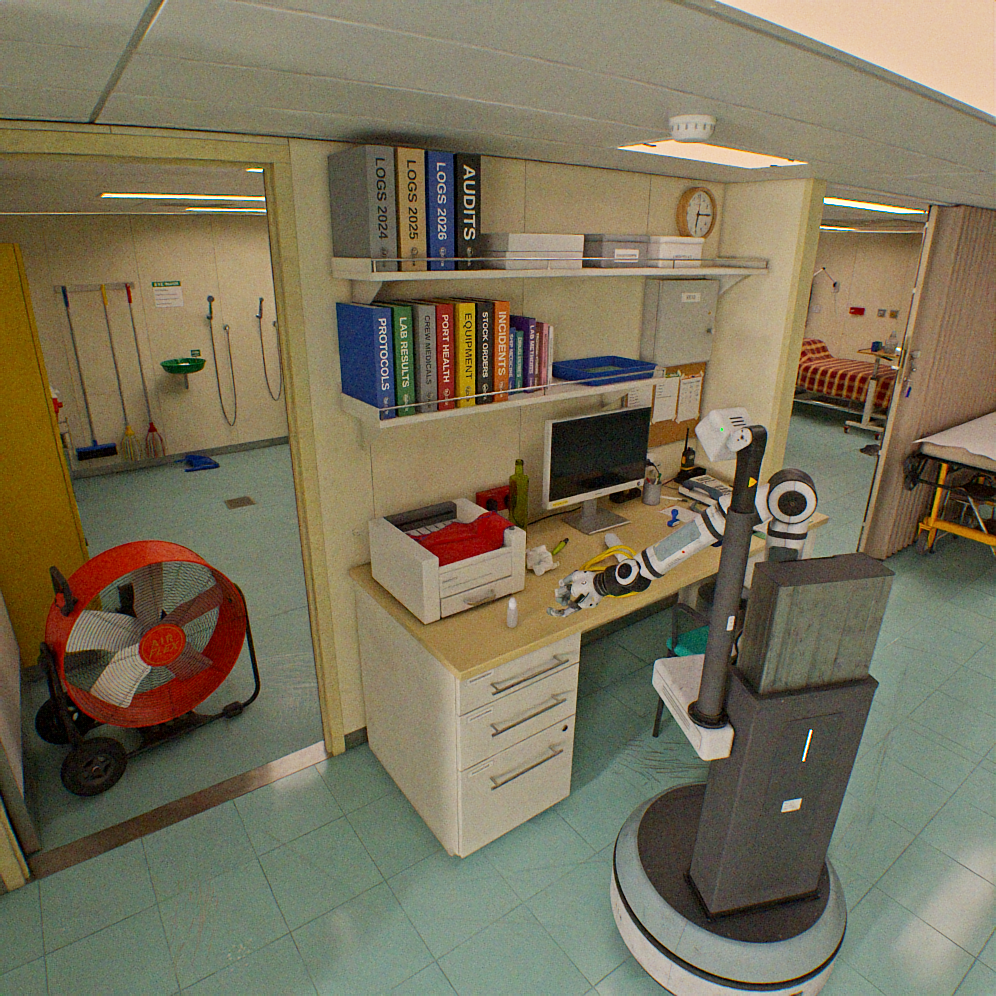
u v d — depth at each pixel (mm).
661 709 2413
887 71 946
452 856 1969
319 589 2120
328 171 1733
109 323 4907
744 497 1188
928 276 3284
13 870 1789
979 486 3940
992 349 3967
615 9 754
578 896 1843
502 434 2377
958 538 4200
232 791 2194
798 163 1993
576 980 1616
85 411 5062
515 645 1748
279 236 1724
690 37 849
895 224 5378
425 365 1814
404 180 1617
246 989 1579
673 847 1702
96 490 4927
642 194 2424
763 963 1431
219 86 1118
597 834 2049
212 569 2540
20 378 2381
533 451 2491
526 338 2062
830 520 4478
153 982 1583
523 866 1938
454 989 1596
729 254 2734
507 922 1767
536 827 2075
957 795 2170
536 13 773
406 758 2099
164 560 2212
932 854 1950
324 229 1784
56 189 2853
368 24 821
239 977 1607
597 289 2435
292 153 1675
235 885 1857
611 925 1758
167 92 1149
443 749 1833
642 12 761
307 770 2295
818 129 1451
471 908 1806
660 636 3123
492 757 1839
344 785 2233
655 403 2805
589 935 1731
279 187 1681
